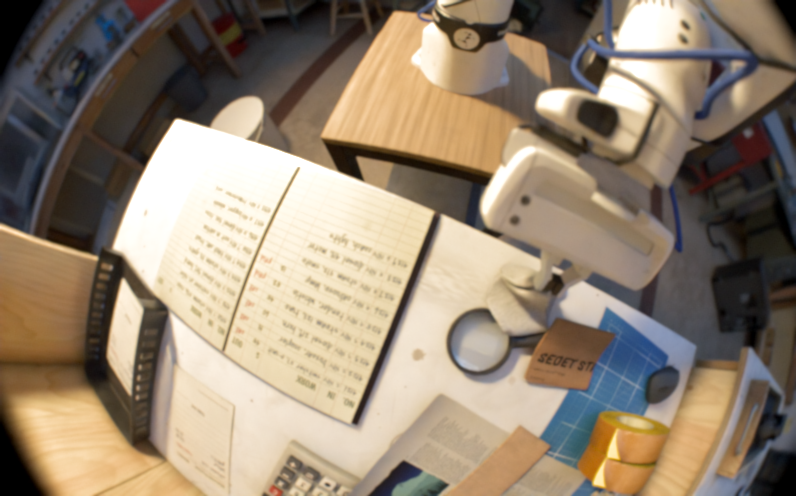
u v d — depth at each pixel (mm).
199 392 270
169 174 352
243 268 303
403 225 315
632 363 279
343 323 290
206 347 289
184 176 349
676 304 1023
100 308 264
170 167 355
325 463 249
